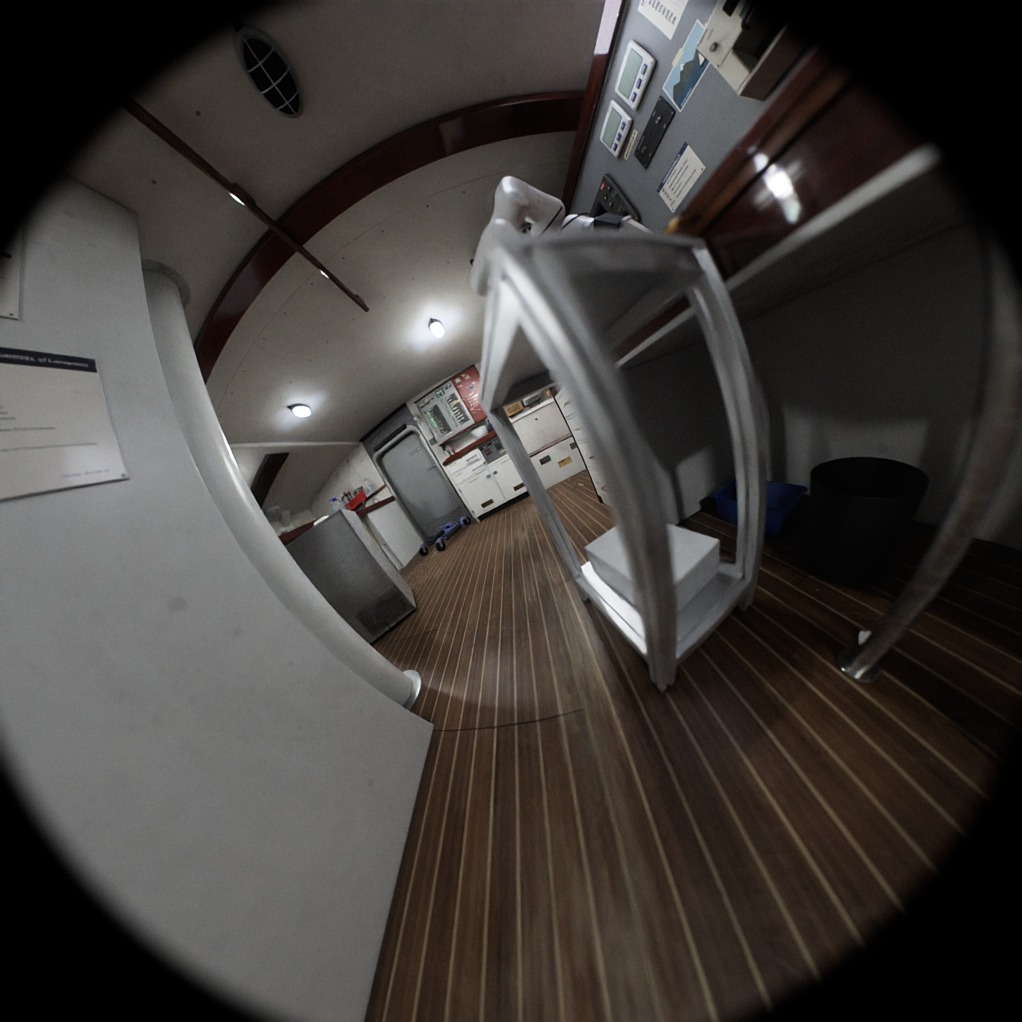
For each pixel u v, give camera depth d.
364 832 0.137
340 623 0.521
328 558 0.954
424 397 2.273
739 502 0.248
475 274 0.280
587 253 0.101
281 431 1.273
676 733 0.216
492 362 0.260
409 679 0.644
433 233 0.544
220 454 0.315
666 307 0.202
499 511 2.521
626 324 0.267
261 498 1.647
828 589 0.188
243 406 0.785
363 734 0.284
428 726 0.434
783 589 0.271
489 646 0.690
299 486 2.261
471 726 0.419
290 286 0.443
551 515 0.555
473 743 0.370
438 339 1.497
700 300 0.145
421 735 0.396
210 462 0.286
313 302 0.589
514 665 0.566
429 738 0.408
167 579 0.118
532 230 0.294
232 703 0.131
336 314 0.743
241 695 0.149
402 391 2.112
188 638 0.119
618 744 0.254
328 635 0.460
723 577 0.310
